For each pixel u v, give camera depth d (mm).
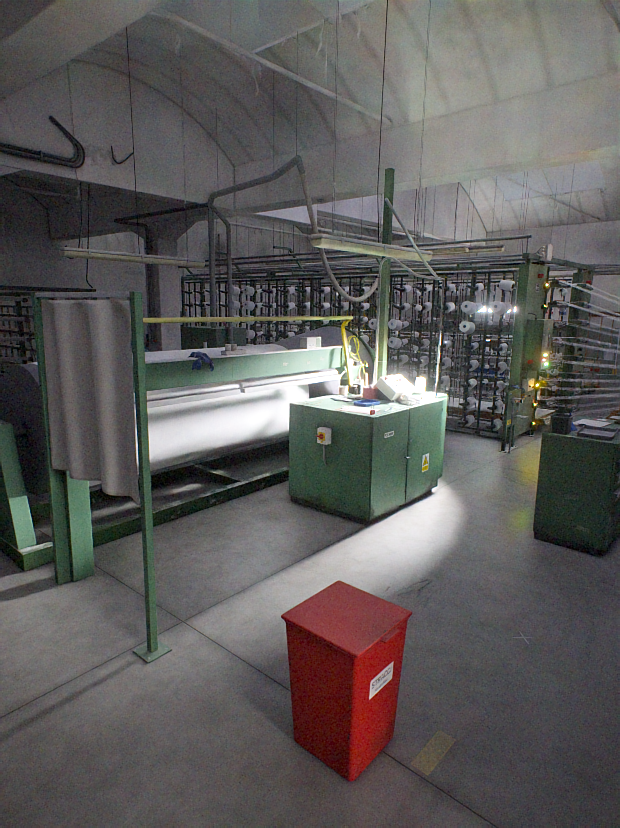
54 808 1939
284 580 3508
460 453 6601
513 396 6673
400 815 1919
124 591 3362
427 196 12008
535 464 6176
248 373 4425
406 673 2641
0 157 5616
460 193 13130
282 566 3695
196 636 2914
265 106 6595
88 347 2877
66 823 1885
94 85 6233
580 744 2241
